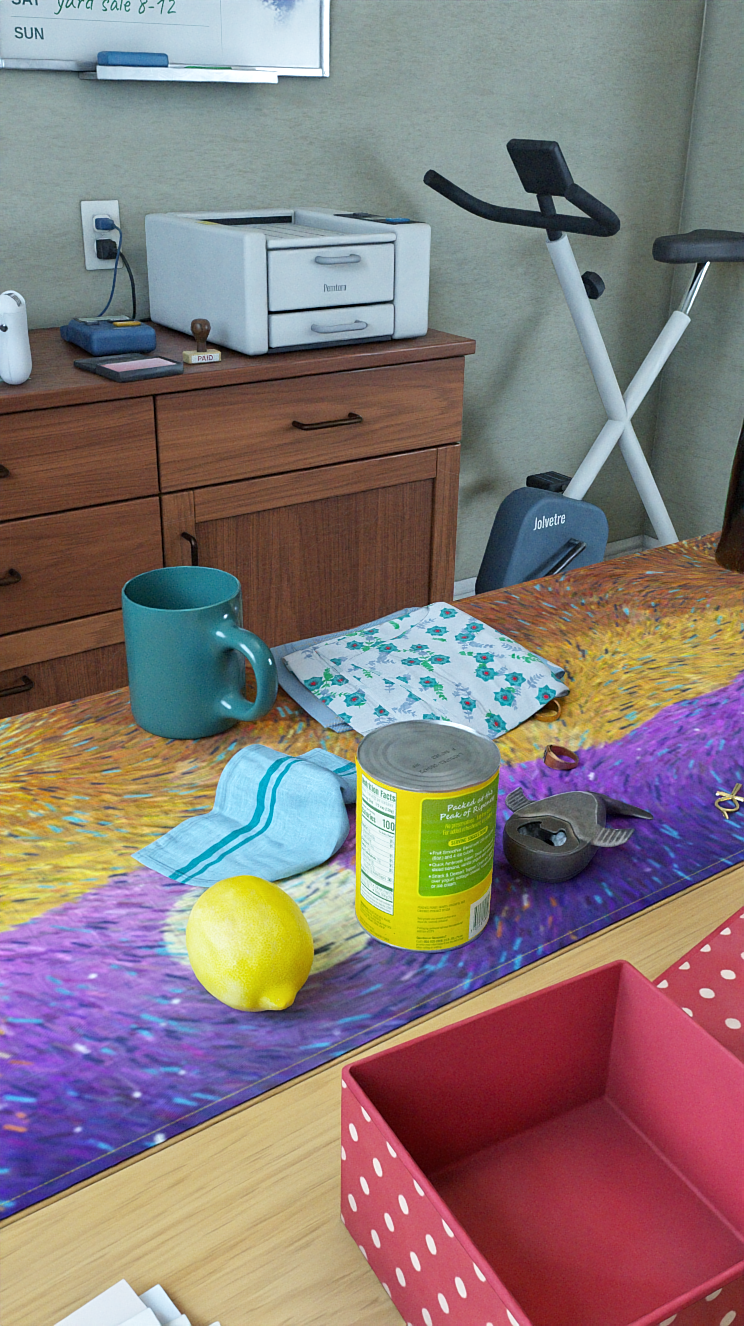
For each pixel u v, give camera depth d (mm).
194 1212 500
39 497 1770
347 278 1974
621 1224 493
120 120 2095
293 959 584
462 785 613
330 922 673
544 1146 529
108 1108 548
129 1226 493
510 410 2855
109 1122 540
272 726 879
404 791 610
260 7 2155
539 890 704
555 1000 511
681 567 1192
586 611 1086
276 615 2106
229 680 848
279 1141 534
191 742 855
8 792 790
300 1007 610
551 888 706
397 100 2391
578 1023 525
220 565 2002
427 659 922
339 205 2399
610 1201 504
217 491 1940
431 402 2127
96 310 2190
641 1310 459
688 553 1229
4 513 1748
